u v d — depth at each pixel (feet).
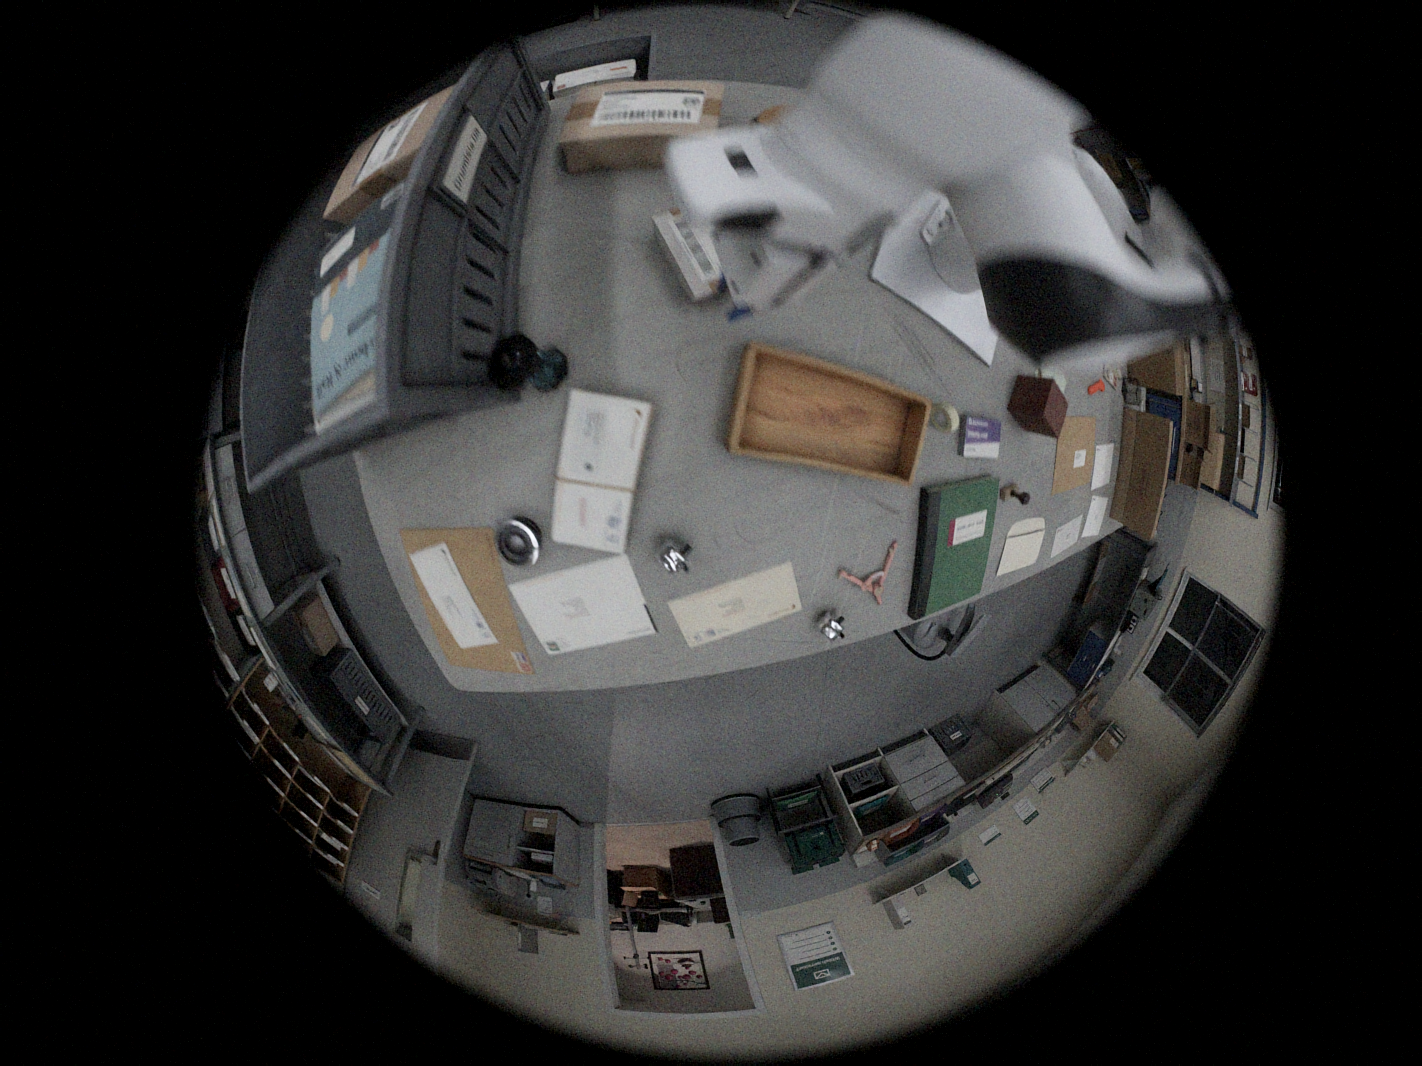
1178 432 2.930
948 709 8.070
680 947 7.124
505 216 0.810
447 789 3.750
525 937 2.430
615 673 1.963
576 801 6.618
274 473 0.337
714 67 1.588
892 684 6.677
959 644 2.886
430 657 4.310
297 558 2.667
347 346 0.547
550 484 1.491
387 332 0.408
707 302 1.333
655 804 7.082
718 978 5.185
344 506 3.017
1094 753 5.097
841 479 1.777
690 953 6.762
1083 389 1.942
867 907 4.278
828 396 1.564
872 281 1.401
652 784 6.602
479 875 3.558
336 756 1.881
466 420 1.274
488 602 1.623
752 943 3.690
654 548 1.715
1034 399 1.598
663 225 1.011
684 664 2.028
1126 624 5.662
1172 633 4.032
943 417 1.705
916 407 1.618
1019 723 7.152
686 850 8.892
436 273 0.546
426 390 0.627
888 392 1.559
